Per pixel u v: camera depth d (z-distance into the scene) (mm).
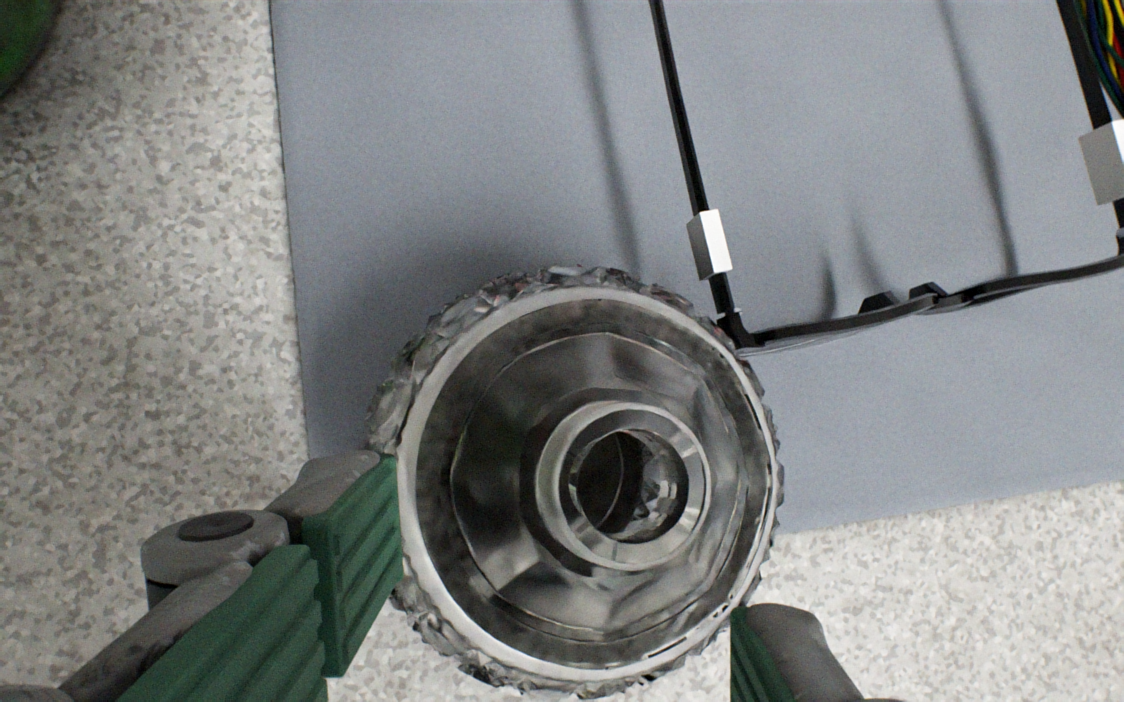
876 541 241
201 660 57
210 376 209
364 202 220
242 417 209
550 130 233
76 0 213
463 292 222
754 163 245
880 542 241
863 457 240
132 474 202
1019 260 260
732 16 250
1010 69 269
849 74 256
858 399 242
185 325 209
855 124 254
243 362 211
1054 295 261
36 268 203
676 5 246
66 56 211
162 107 214
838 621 235
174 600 69
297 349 214
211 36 219
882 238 251
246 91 219
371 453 111
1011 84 268
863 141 254
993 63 268
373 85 224
